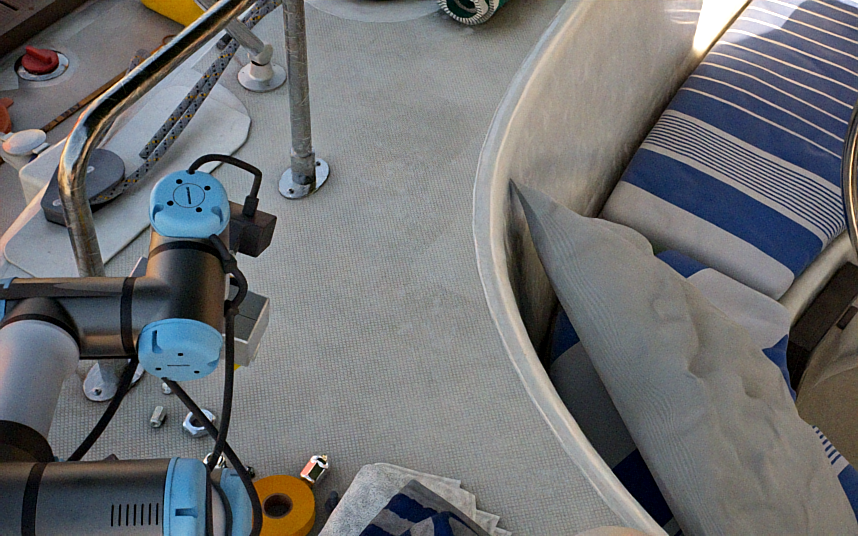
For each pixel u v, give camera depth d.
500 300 1.513
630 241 1.731
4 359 0.920
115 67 2.265
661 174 2.244
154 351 0.966
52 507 0.798
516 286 1.695
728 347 1.619
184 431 1.335
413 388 1.406
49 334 0.942
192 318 0.975
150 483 0.814
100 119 1.167
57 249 1.491
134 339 0.979
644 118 2.357
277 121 1.701
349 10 1.896
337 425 1.360
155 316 0.975
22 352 0.923
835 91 2.457
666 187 2.222
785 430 1.569
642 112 2.337
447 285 1.521
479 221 1.604
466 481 1.326
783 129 2.353
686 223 2.162
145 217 1.542
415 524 1.200
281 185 1.608
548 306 2.015
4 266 1.472
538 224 1.676
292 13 1.429
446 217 1.603
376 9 1.904
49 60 2.222
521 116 1.777
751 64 2.496
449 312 1.490
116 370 1.352
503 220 1.643
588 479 1.343
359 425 1.363
